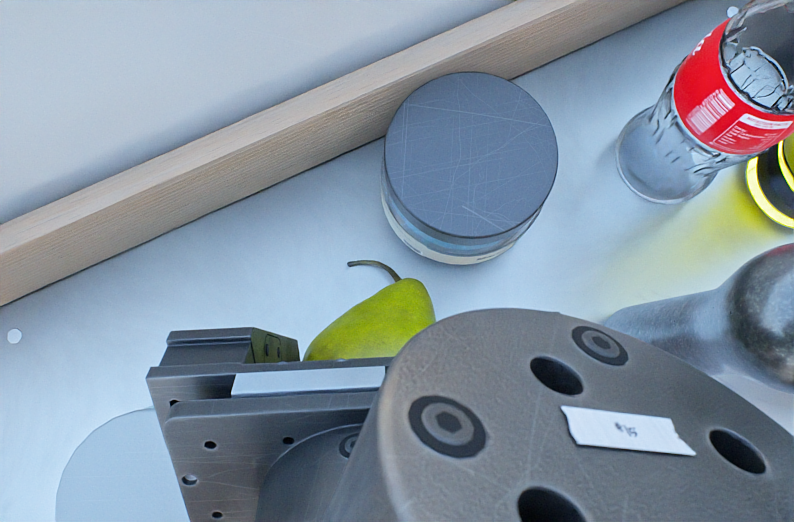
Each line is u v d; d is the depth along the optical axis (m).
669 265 0.335
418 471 0.056
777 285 0.178
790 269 0.178
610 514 0.059
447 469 0.058
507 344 0.079
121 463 0.242
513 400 0.070
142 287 0.329
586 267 0.334
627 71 0.352
